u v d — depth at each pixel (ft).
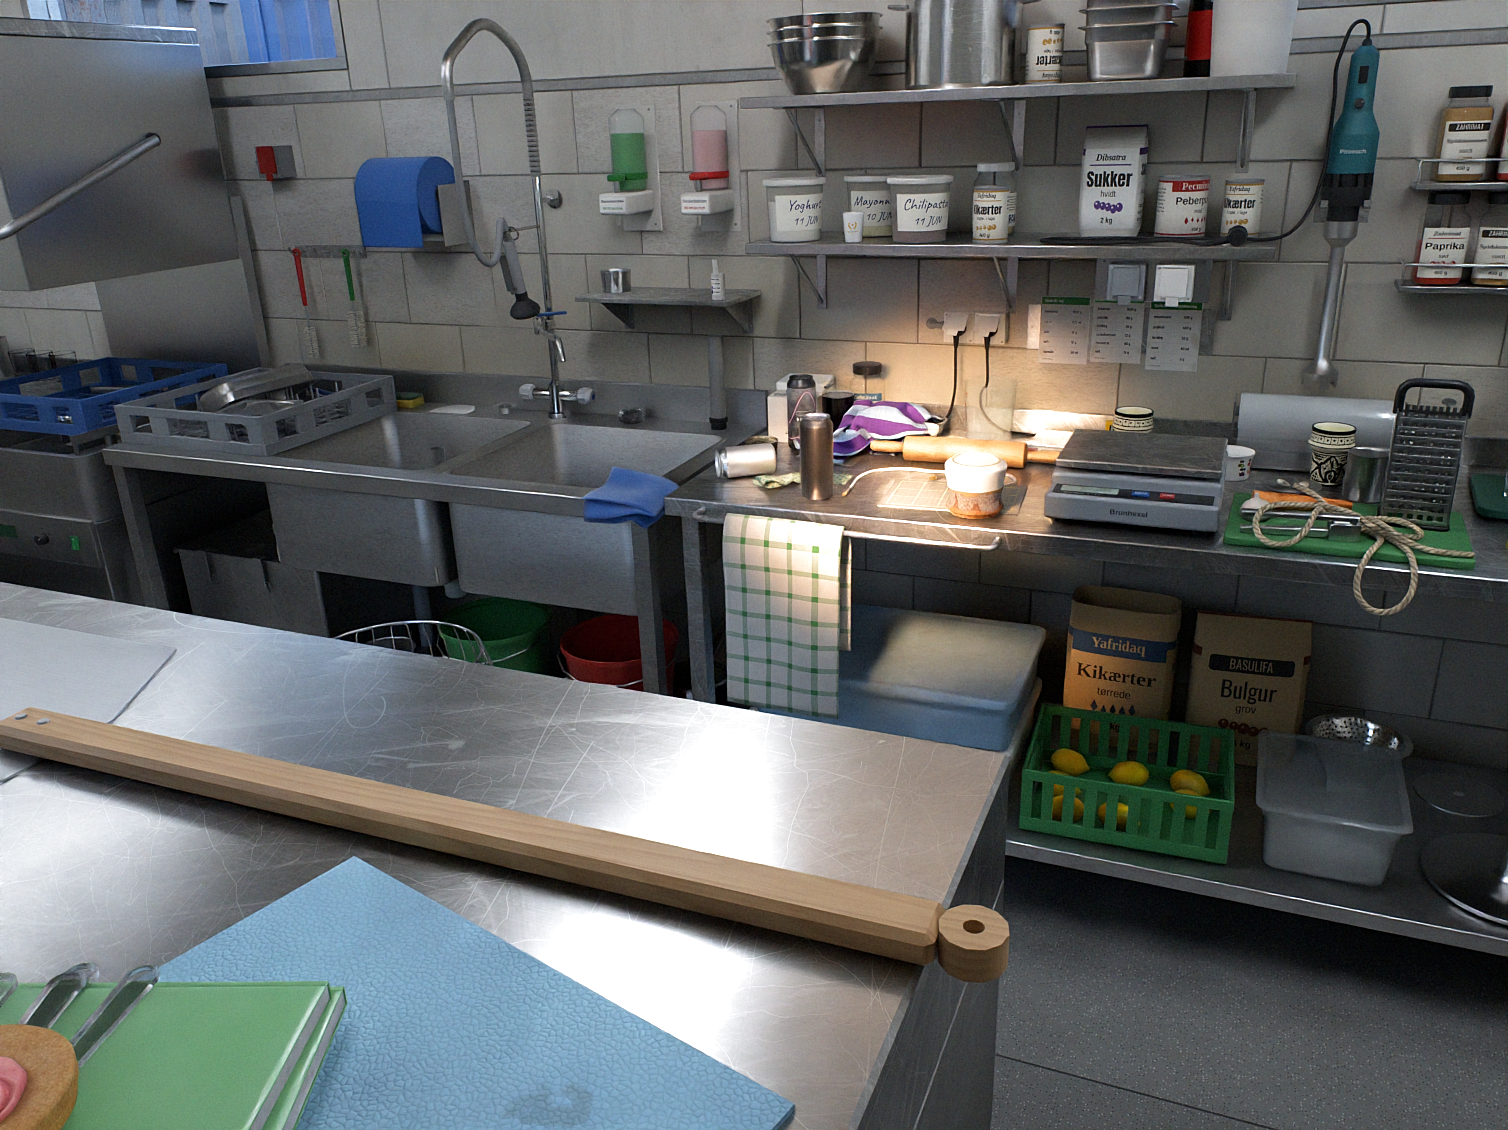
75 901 1.953
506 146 9.962
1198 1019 7.220
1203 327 8.288
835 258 9.176
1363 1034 7.057
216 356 11.784
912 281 8.997
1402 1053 6.907
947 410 9.161
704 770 2.274
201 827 2.149
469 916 1.879
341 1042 1.615
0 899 1.965
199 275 11.499
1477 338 7.664
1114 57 7.319
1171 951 7.805
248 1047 1.488
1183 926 8.037
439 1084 1.538
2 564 10.799
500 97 9.825
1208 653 8.394
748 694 7.799
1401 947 7.763
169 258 10.481
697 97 9.159
